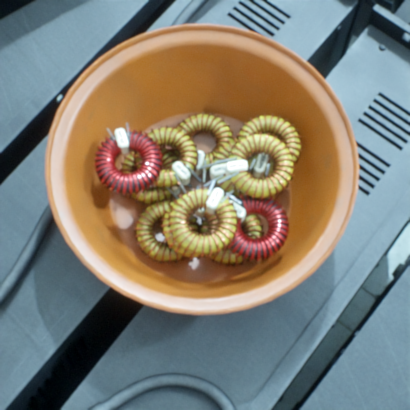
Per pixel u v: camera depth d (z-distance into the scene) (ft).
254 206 2.421
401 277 2.578
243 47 2.513
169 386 2.420
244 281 2.447
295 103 2.543
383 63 2.805
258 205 2.425
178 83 2.614
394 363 2.495
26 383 2.432
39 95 2.718
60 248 2.573
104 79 2.469
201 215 2.501
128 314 2.967
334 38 2.922
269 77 2.549
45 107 2.716
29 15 2.821
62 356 2.575
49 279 2.542
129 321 3.052
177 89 2.628
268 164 2.456
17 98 2.724
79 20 2.821
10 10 2.793
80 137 2.468
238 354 2.490
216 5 2.854
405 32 2.765
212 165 2.532
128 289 2.265
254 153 2.430
